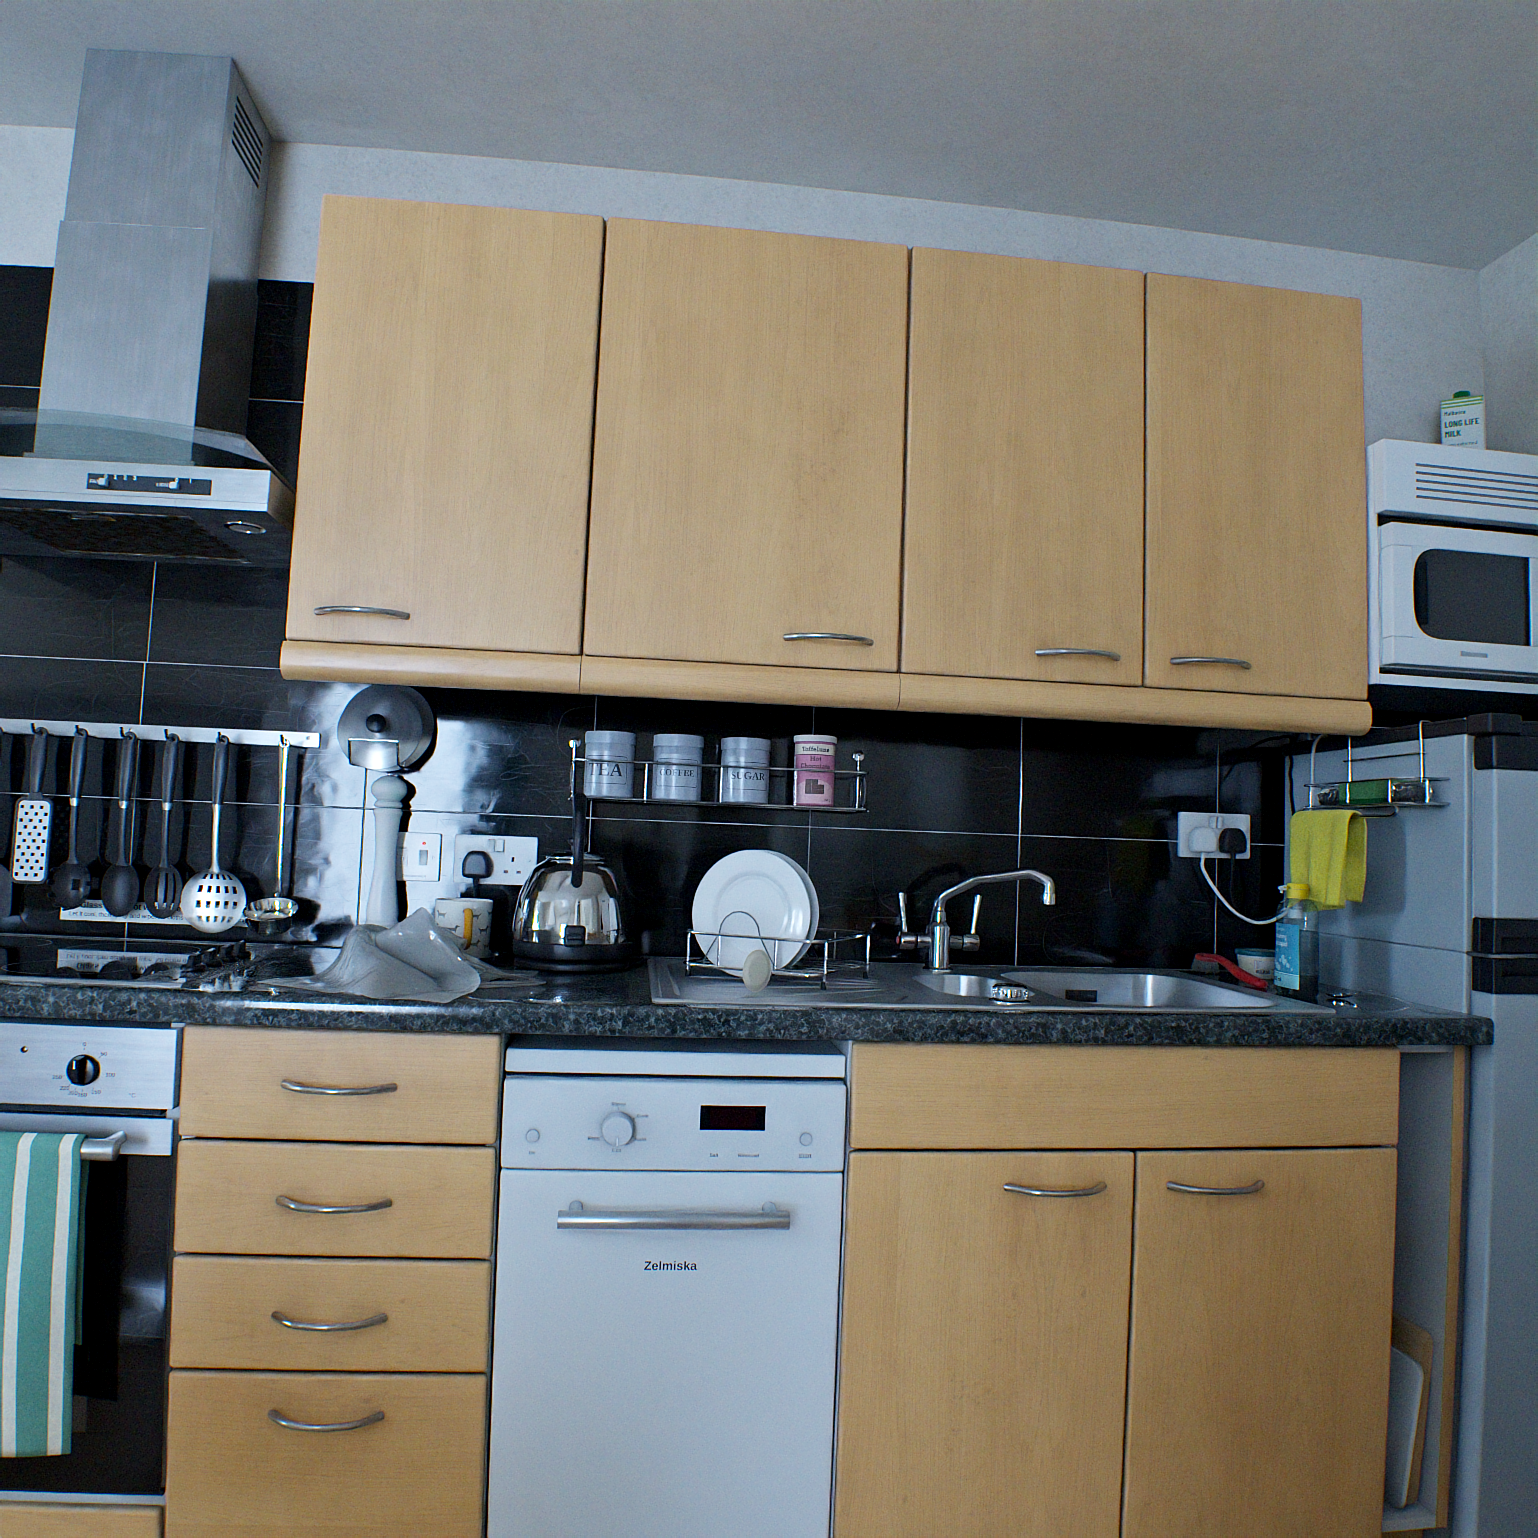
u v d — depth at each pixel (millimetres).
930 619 1794
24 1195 1276
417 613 1704
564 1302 1415
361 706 1922
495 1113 1418
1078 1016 1493
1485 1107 1577
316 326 1713
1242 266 2251
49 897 1849
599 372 1761
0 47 1777
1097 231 2219
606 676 1727
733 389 1781
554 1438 1402
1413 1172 1677
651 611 1745
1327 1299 1525
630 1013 1424
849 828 2079
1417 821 1756
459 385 1733
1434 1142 1636
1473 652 1859
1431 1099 1649
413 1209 1398
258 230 1997
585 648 1731
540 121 1976
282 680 1980
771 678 1755
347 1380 1376
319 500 1698
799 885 1737
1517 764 1602
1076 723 2140
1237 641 1851
